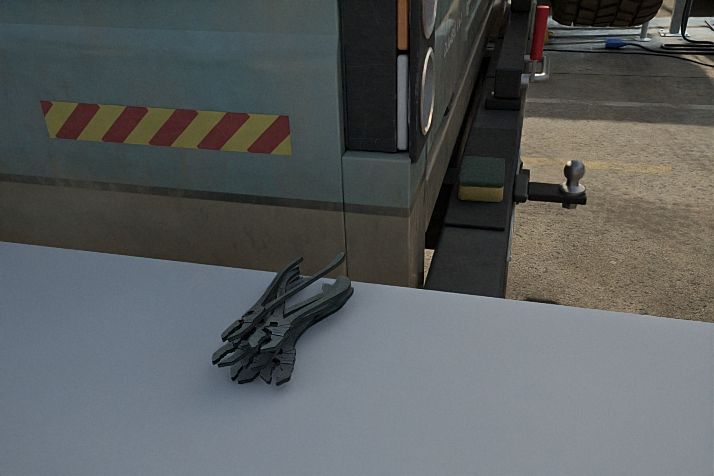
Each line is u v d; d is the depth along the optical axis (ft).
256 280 2.200
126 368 1.832
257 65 2.306
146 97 2.468
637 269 7.004
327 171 2.437
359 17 2.181
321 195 2.495
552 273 6.978
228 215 2.645
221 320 2.012
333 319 2.000
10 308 2.100
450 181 4.018
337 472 1.500
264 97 2.353
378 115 2.331
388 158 2.365
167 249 2.814
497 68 4.330
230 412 1.673
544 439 1.570
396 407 1.672
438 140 3.187
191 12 2.311
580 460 1.514
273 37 2.273
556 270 7.027
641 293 6.622
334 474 1.496
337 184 2.455
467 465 1.508
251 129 2.423
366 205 2.470
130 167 2.641
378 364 1.816
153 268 2.284
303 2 2.202
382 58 2.229
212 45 2.321
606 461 1.510
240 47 2.298
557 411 1.647
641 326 1.934
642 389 1.708
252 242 2.686
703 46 14.687
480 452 1.540
